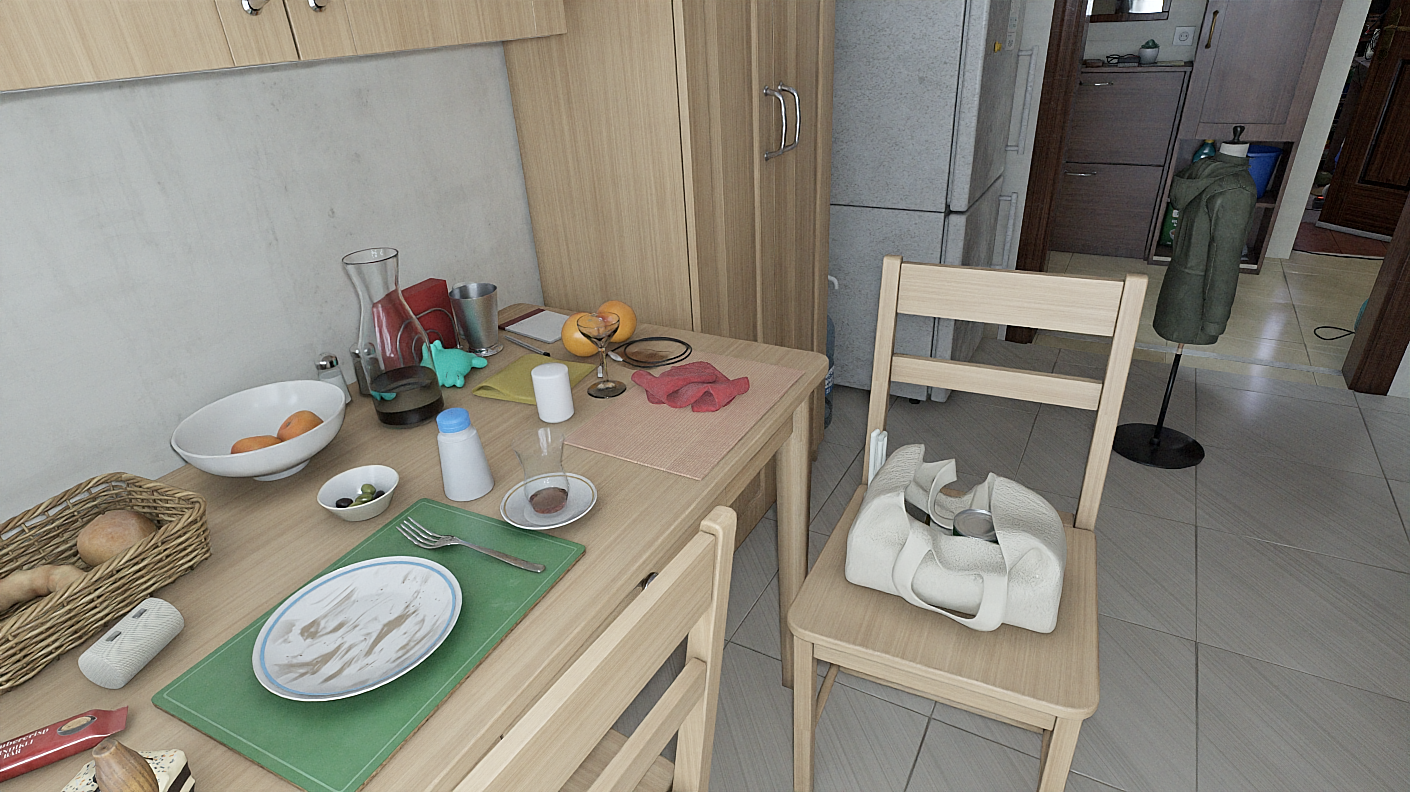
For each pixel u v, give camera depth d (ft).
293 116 3.681
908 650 3.493
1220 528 6.434
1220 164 6.183
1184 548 6.236
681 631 2.172
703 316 4.886
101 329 3.154
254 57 2.473
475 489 3.083
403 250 4.386
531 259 5.337
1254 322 10.096
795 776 4.283
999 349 9.803
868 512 3.673
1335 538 6.239
